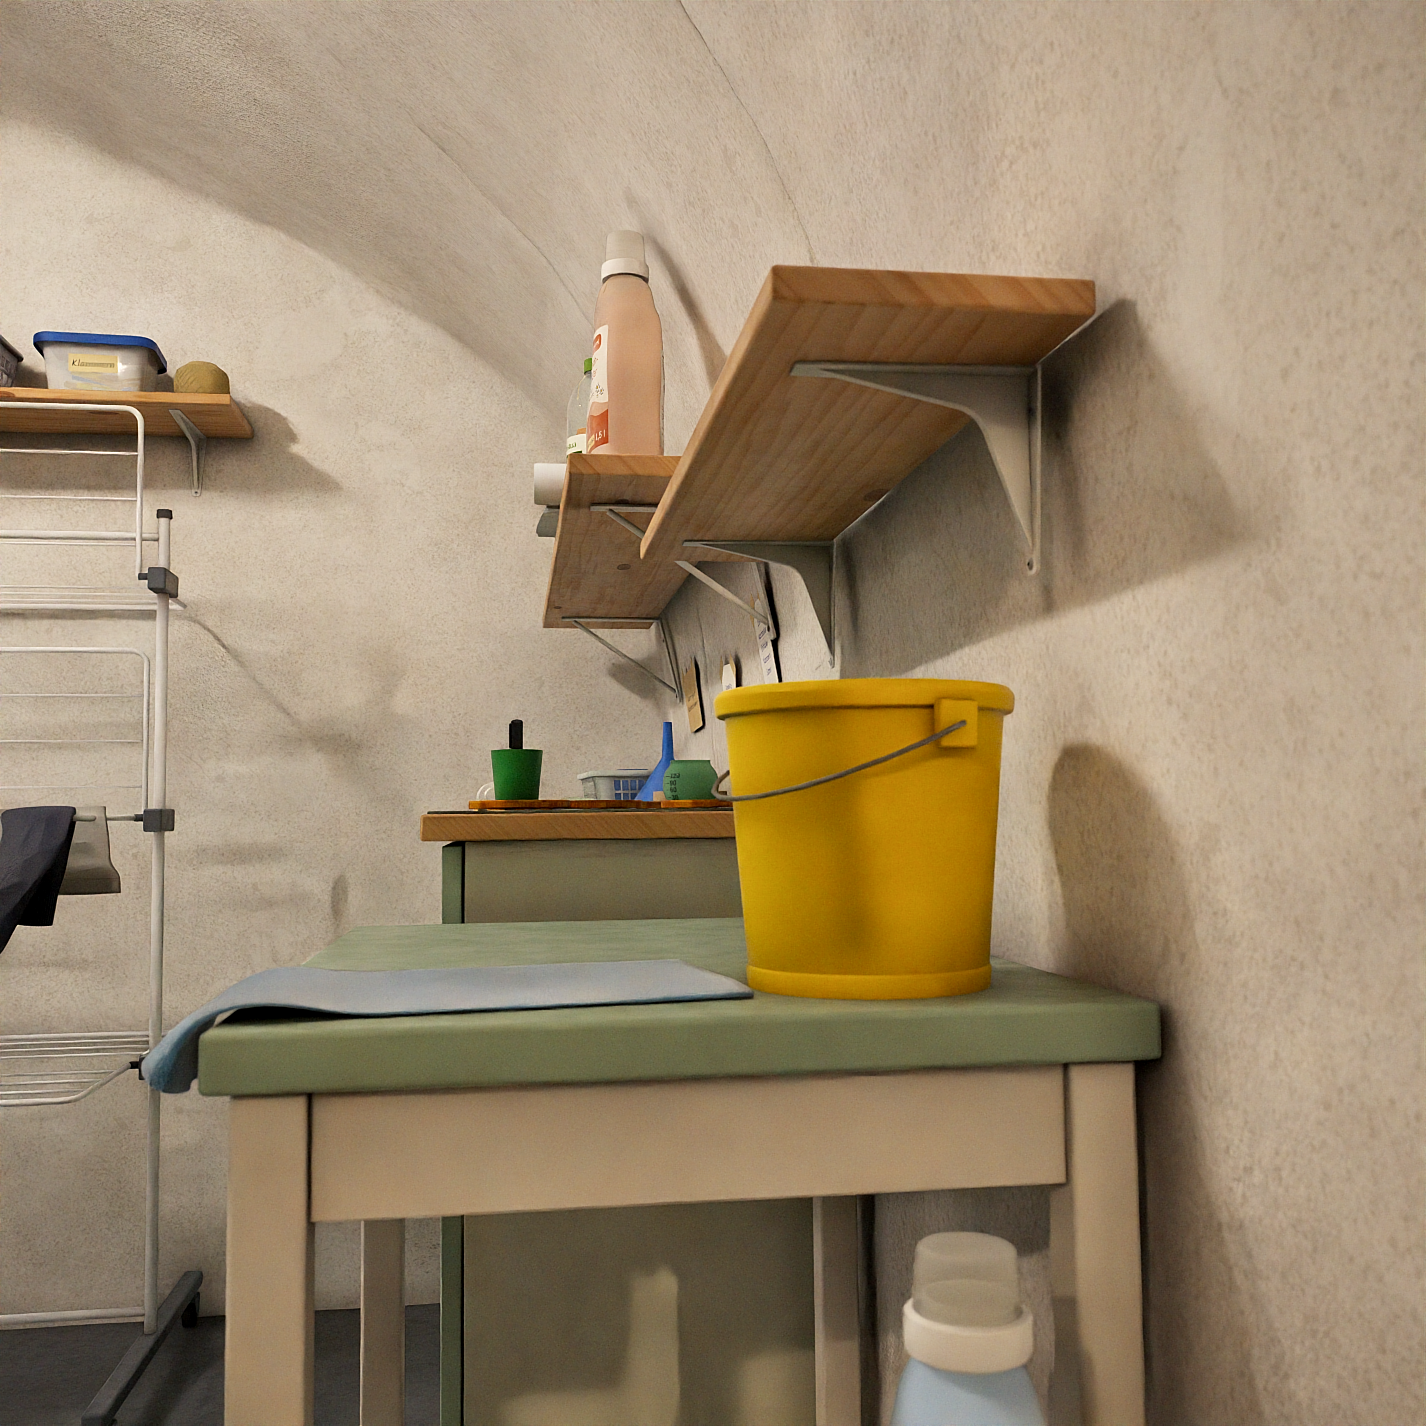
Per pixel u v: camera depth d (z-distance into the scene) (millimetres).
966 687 704
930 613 1012
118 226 2575
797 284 644
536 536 2646
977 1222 962
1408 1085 505
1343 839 536
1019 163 744
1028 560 748
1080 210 691
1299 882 568
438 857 2576
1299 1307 574
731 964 869
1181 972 672
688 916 1300
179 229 2591
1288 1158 580
